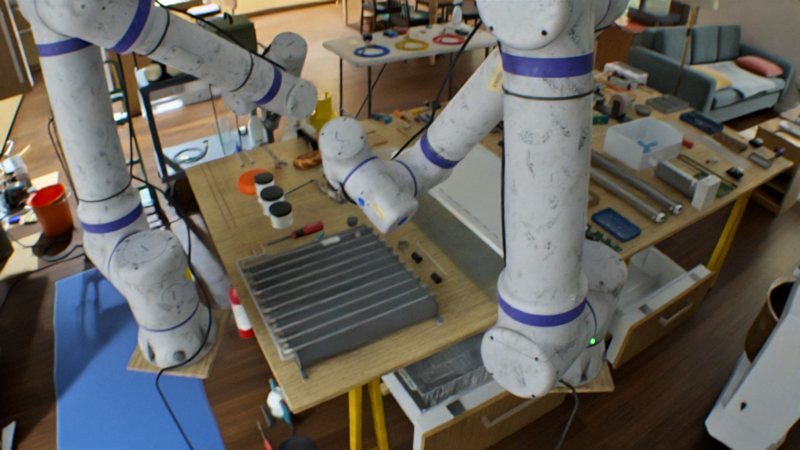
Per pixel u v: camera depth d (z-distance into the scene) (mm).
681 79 3728
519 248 796
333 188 1293
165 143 3870
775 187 3009
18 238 2888
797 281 1532
